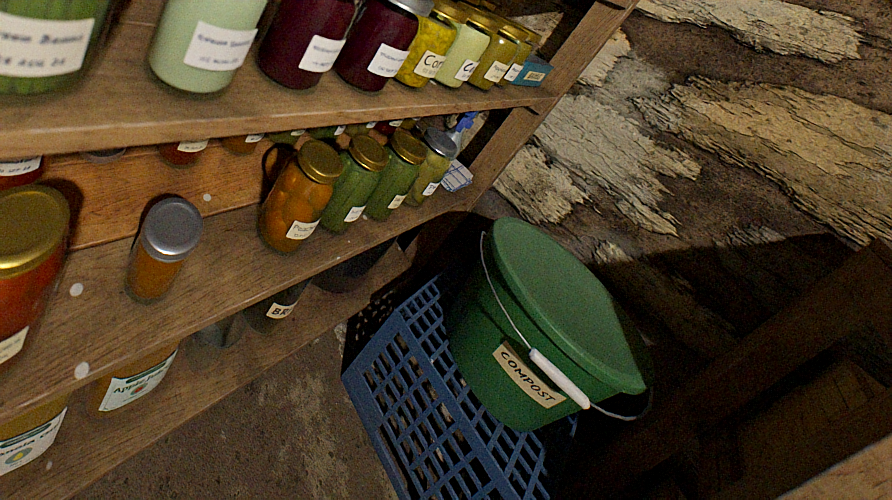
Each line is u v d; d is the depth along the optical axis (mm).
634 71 847
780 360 572
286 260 547
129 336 390
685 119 760
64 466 499
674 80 793
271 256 542
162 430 568
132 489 588
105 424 548
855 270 541
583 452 809
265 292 493
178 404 602
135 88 256
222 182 623
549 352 598
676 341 731
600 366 559
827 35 650
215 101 282
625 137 833
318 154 545
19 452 445
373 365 912
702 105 744
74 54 204
